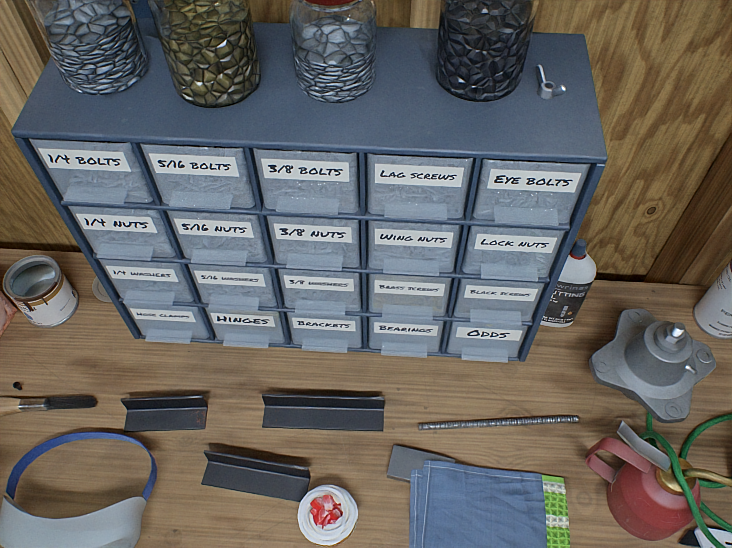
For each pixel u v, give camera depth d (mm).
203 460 812
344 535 725
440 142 549
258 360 889
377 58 612
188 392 864
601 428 831
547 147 545
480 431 830
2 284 874
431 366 882
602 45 748
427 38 628
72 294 924
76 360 891
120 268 723
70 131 560
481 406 849
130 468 807
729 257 1046
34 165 594
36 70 720
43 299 868
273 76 598
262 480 795
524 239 632
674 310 928
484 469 794
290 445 822
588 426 833
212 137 555
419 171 566
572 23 728
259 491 787
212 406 852
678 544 753
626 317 841
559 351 893
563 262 657
